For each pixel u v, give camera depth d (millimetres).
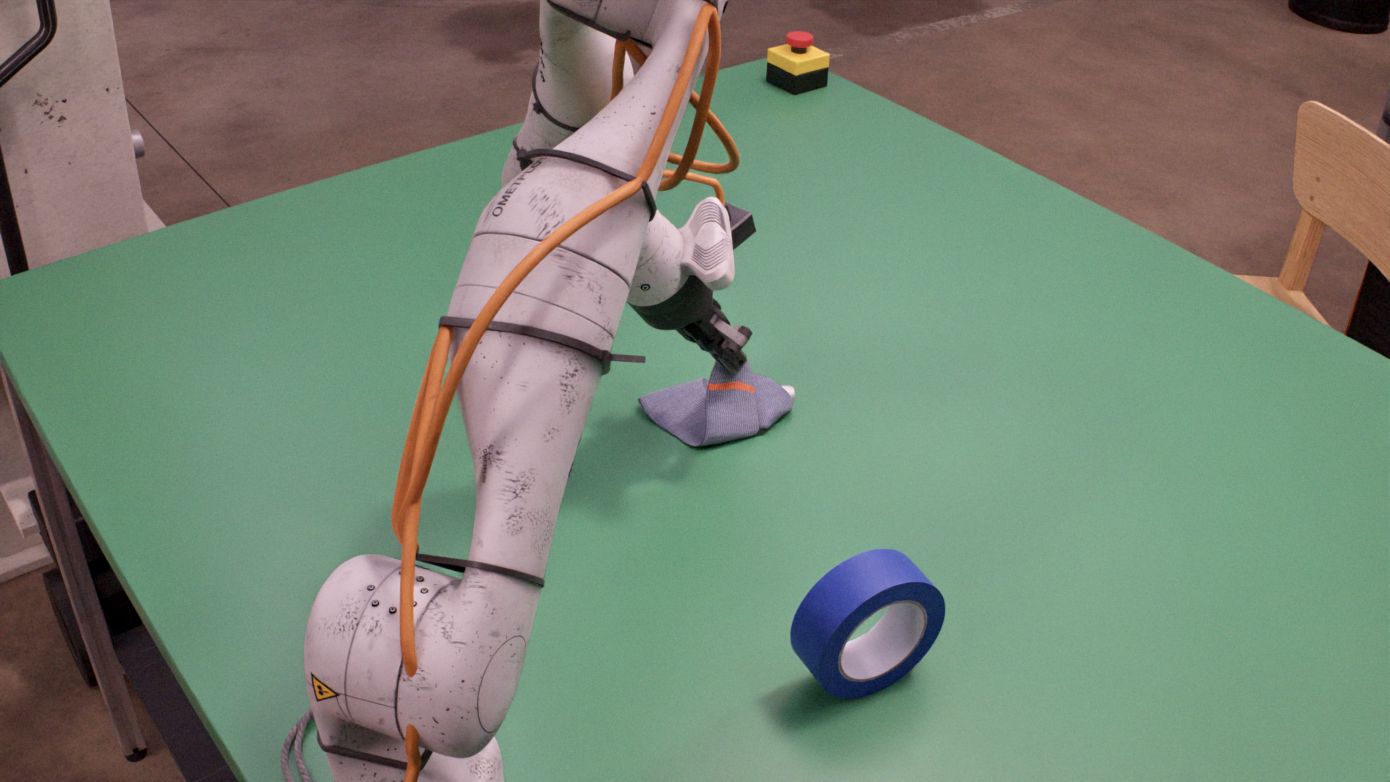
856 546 1254
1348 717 1083
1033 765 1045
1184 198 3735
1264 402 1460
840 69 4390
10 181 1821
